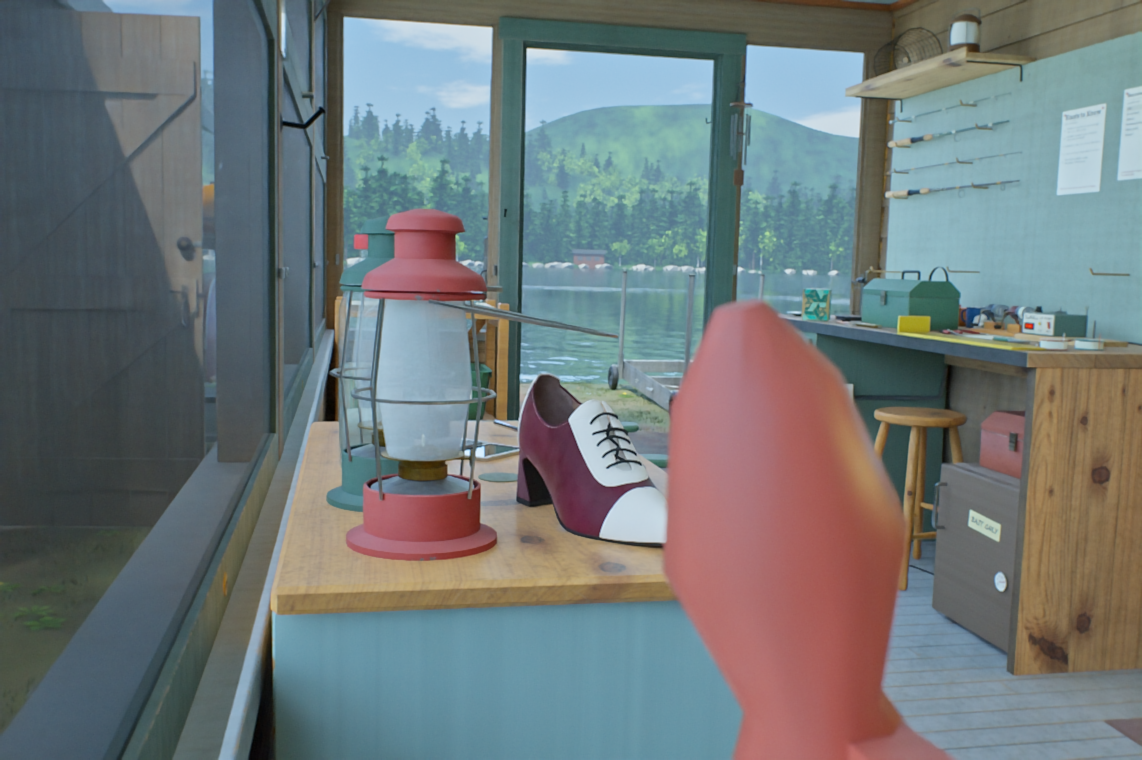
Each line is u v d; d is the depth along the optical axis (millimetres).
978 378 4261
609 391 9440
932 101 4537
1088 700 2850
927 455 4439
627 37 4671
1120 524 3022
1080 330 3373
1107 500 3005
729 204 4848
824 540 164
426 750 863
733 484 166
